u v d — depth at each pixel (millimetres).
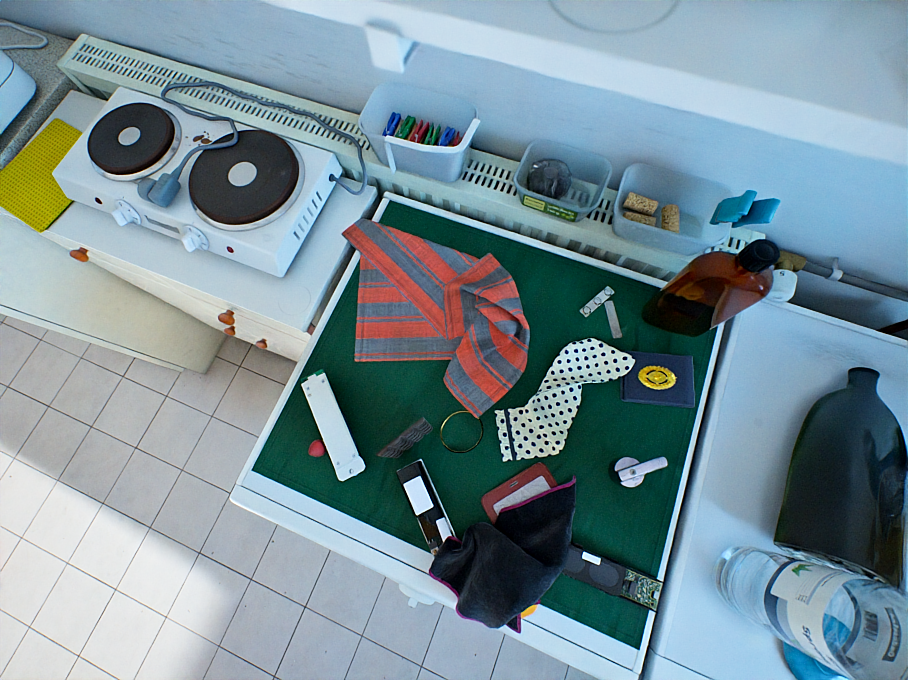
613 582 524
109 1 729
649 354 612
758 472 570
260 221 646
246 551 1363
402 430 610
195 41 738
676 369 602
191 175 667
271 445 614
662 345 627
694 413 596
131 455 1475
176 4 675
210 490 1426
